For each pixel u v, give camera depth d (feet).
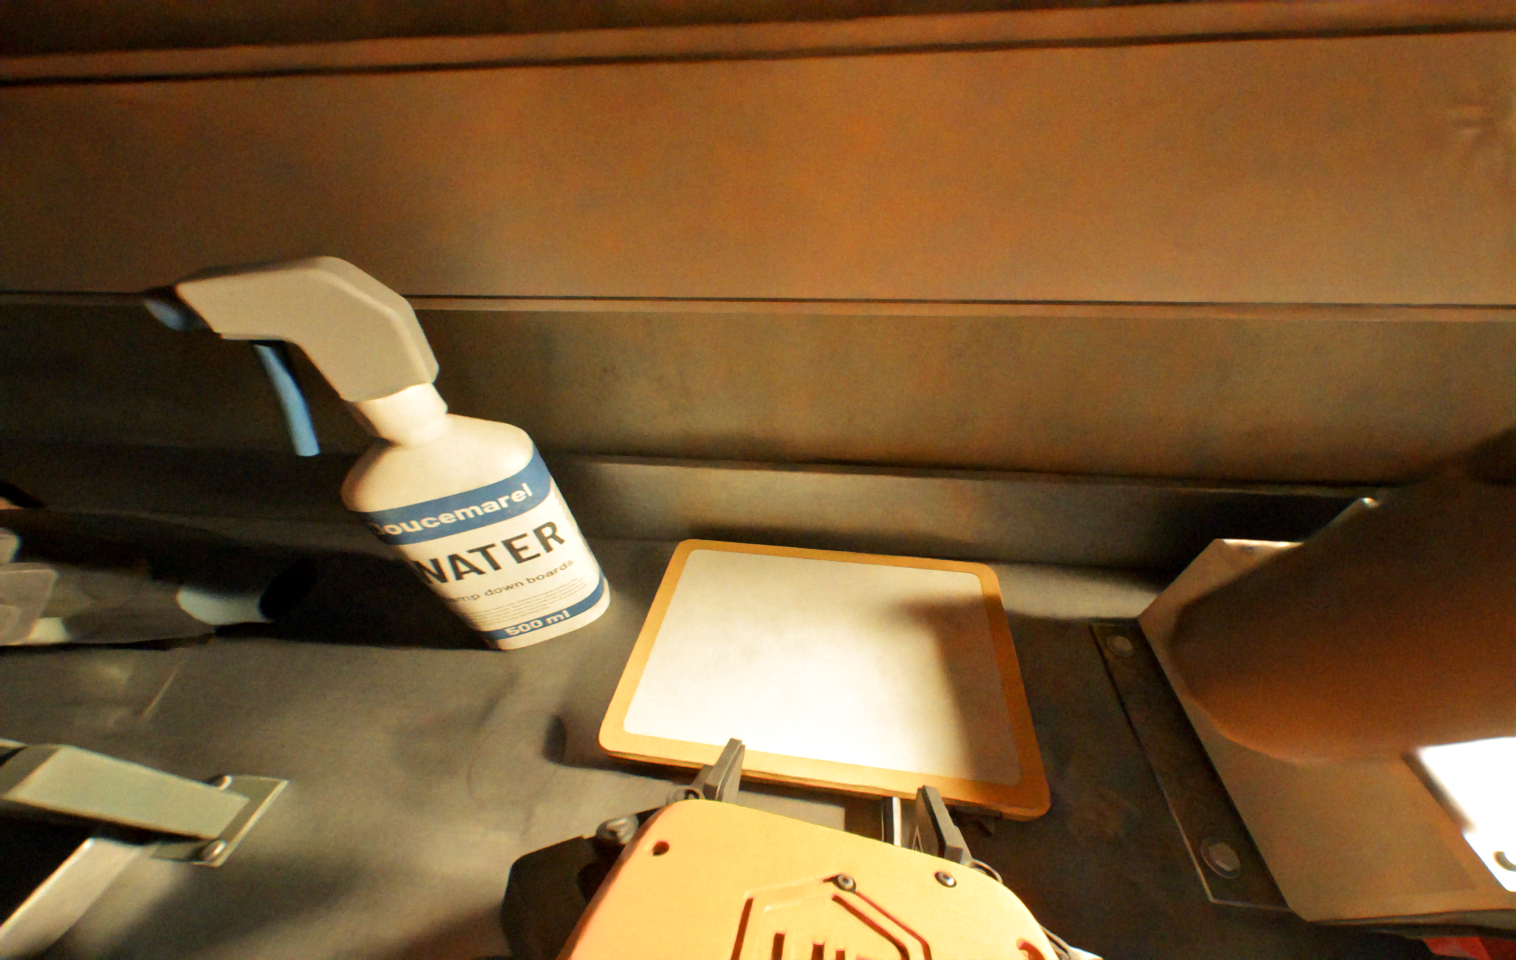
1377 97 0.493
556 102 0.564
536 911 0.332
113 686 0.988
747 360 0.925
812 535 1.185
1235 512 0.994
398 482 0.692
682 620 1.014
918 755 0.800
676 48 0.526
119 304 0.841
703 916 0.273
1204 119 0.518
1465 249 0.580
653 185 0.616
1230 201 0.568
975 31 0.494
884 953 0.272
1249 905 0.678
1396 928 0.590
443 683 0.975
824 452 1.075
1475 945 0.519
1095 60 0.494
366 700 0.951
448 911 0.702
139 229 0.728
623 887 0.289
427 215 0.671
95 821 0.730
